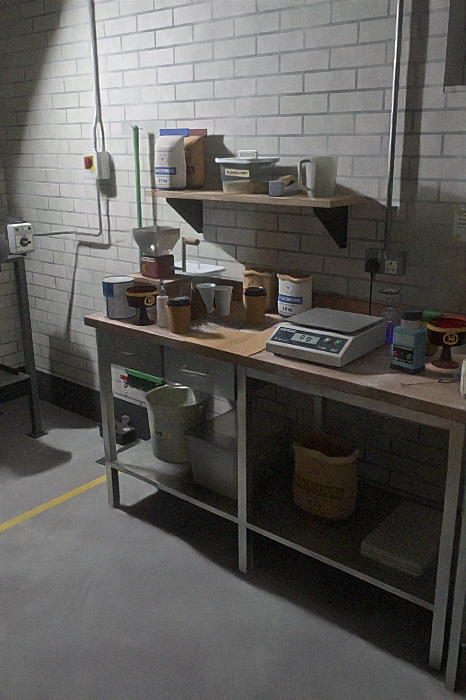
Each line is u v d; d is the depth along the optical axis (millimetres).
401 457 2598
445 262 2300
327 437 2480
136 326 2549
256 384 2408
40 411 4030
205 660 2082
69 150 3461
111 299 2623
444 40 2131
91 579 2474
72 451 3503
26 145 3690
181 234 3083
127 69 3059
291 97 2540
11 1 3483
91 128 3312
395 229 2391
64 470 3300
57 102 3434
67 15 3233
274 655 2100
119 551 2642
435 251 2314
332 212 2432
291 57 2500
